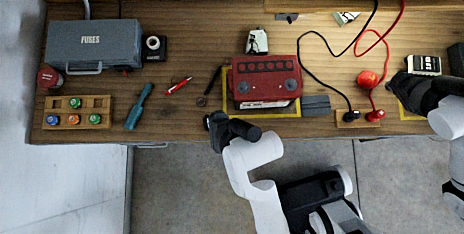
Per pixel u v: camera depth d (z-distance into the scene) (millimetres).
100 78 864
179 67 872
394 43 891
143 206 1643
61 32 807
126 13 911
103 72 868
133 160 1696
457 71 844
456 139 514
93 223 1216
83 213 1139
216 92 856
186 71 869
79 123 825
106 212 1342
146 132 830
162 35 873
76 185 1094
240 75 701
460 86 440
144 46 865
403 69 873
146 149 1712
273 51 884
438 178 1680
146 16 909
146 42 850
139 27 847
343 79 865
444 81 477
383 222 1628
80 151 1129
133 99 850
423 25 905
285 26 902
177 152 1709
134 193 1658
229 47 886
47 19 906
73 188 1073
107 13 911
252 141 483
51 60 789
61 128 811
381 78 867
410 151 1714
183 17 908
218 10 914
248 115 839
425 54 884
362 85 825
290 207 1446
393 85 630
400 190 1665
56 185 971
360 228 959
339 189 1461
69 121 792
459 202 553
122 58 790
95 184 1244
